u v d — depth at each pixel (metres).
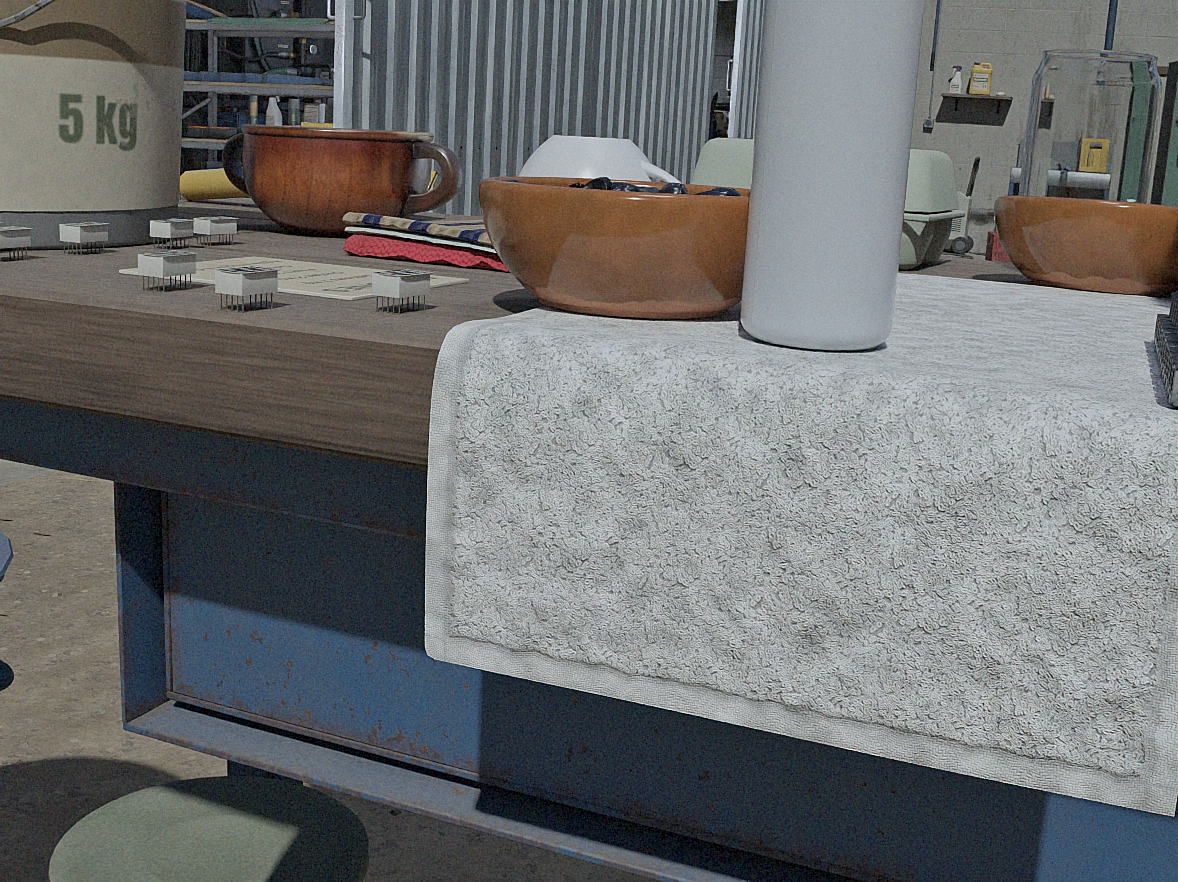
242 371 0.457
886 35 0.390
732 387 0.383
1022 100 11.750
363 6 4.473
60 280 0.521
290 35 7.184
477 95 5.395
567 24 6.154
